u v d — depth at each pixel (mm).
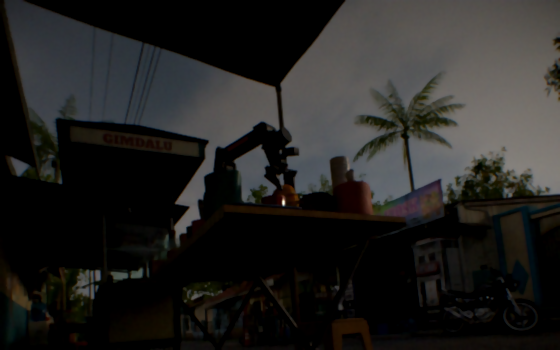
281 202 1261
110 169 4089
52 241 8148
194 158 3744
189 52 2641
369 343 2145
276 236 1193
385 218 1230
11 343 6185
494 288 7030
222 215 1003
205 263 1692
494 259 9336
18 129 4400
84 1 2241
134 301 3340
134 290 3346
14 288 6612
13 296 6491
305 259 1799
